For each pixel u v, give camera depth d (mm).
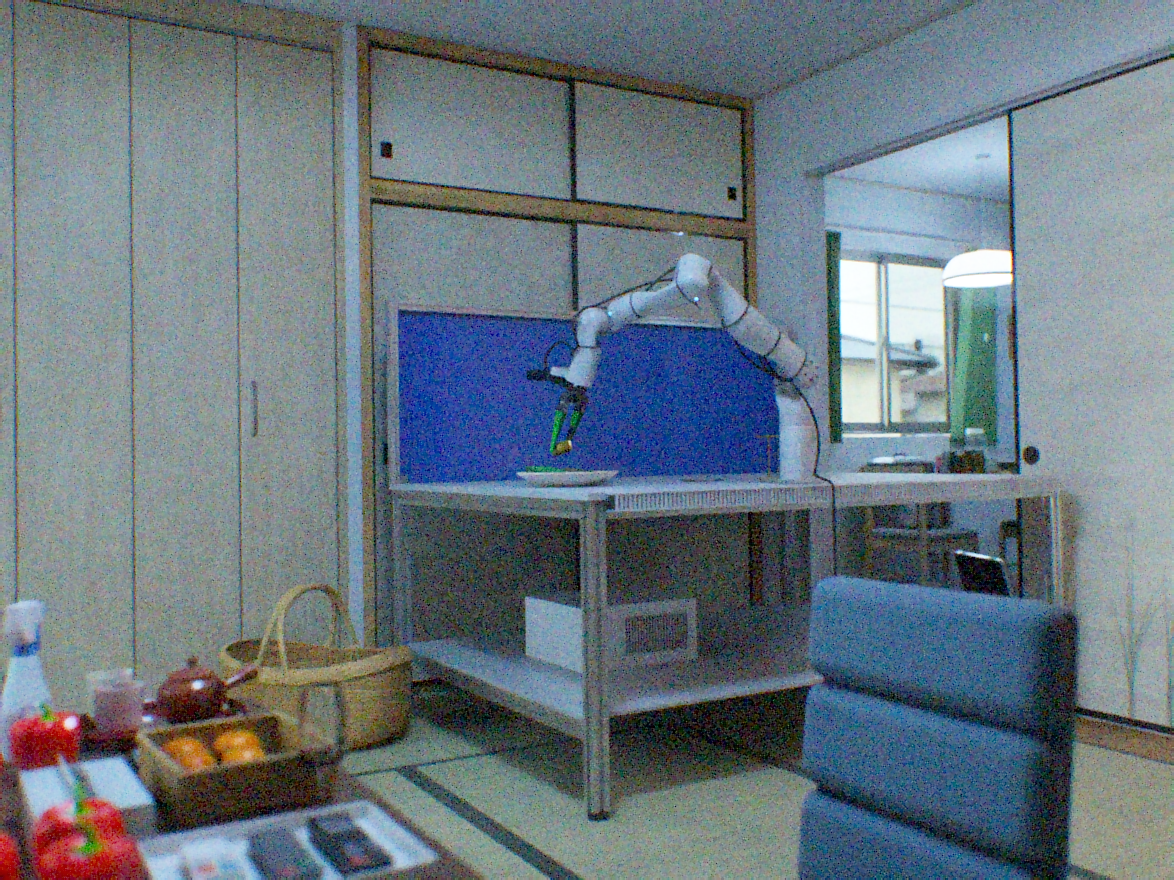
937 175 6198
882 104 4133
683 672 3050
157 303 3549
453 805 2653
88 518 3431
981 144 5580
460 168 4130
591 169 4386
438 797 2717
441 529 4055
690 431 4266
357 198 3882
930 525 5602
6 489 3319
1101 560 3380
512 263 4229
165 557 3542
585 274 4360
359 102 3894
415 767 2984
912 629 1604
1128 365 3300
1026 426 3615
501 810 2611
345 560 3828
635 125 4497
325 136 3842
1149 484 3243
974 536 5422
